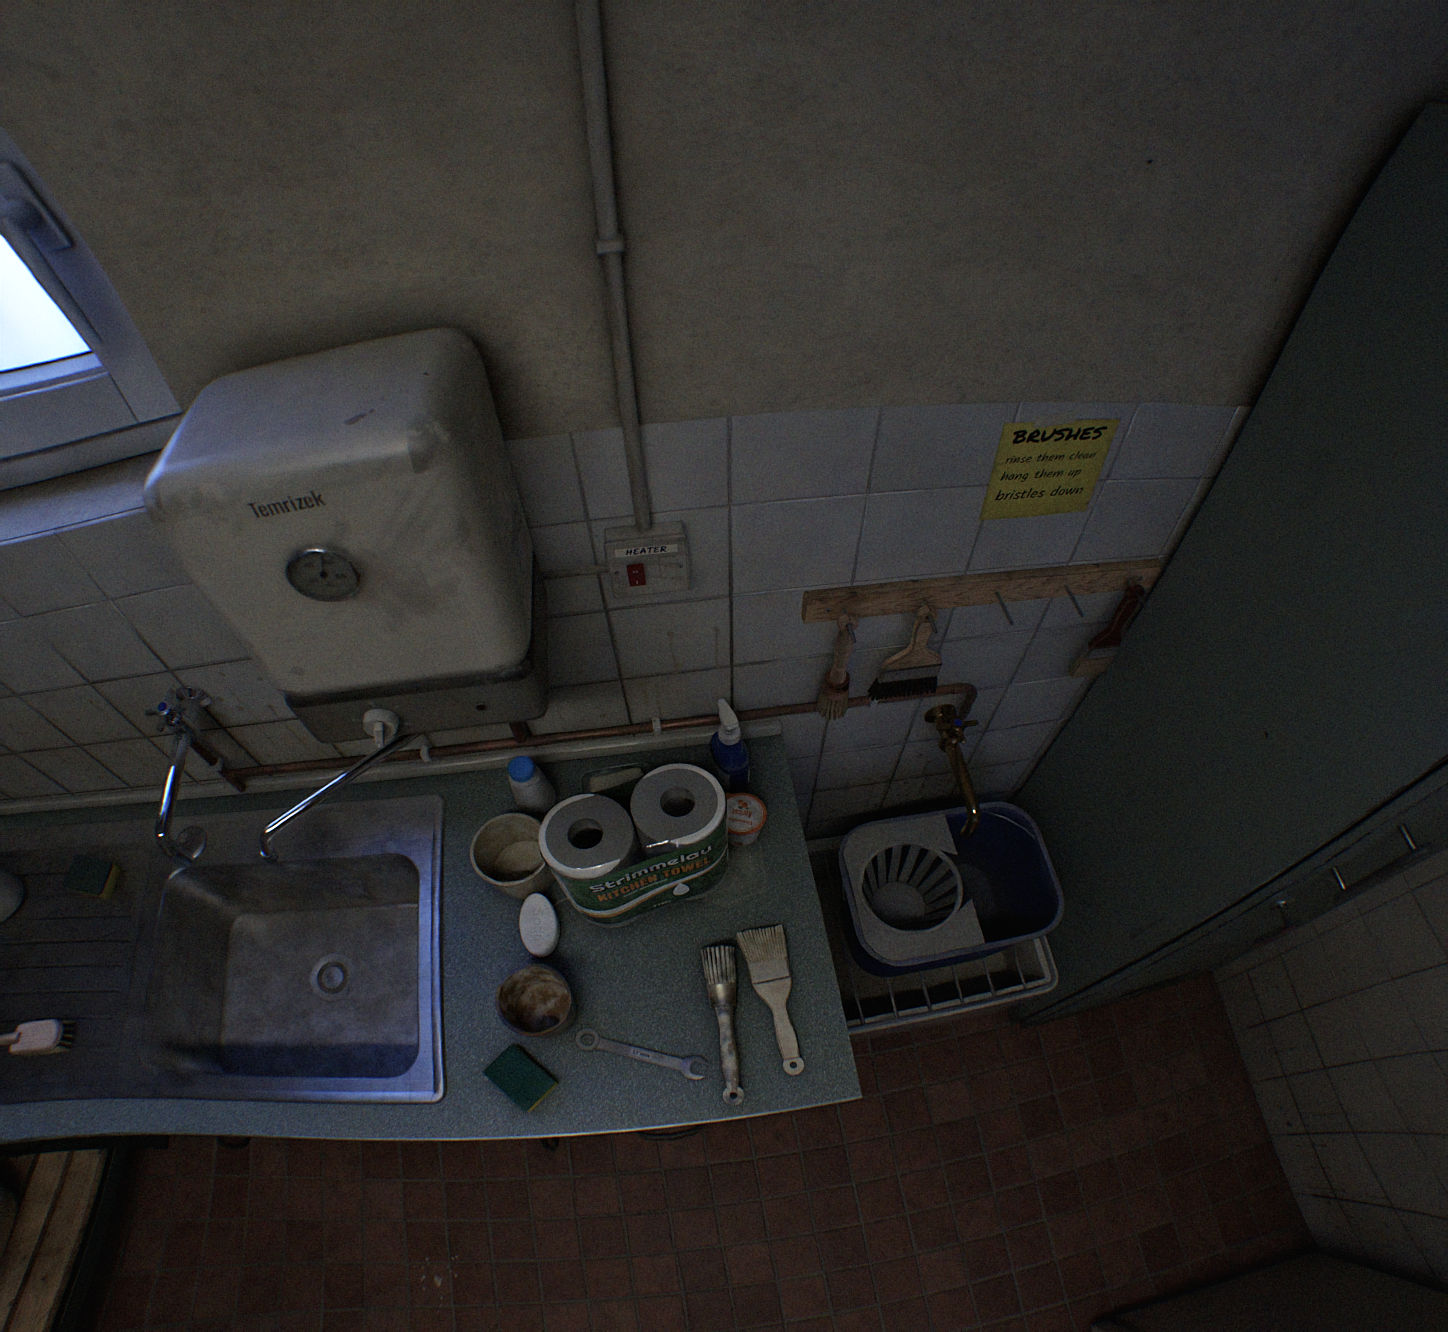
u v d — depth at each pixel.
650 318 0.614
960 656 1.132
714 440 0.738
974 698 1.185
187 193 0.429
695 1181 1.498
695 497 0.798
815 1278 1.352
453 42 0.391
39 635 0.768
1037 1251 1.360
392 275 0.533
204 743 1.026
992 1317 1.275
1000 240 0.582
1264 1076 1.505
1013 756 1.468
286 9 0.355
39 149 0.386
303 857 1.073
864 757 1.364
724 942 1.012
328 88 0.397
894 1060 1.671
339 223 0.483
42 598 0.720
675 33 0.411
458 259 0.534
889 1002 1.564
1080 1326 1.249
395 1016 1.112
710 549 0.867
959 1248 1.379
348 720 0.719
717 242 0.562
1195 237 0.580
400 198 0.479
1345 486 0.635
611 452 0.731
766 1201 1.469
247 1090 0.845
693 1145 1.552
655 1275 1.356
